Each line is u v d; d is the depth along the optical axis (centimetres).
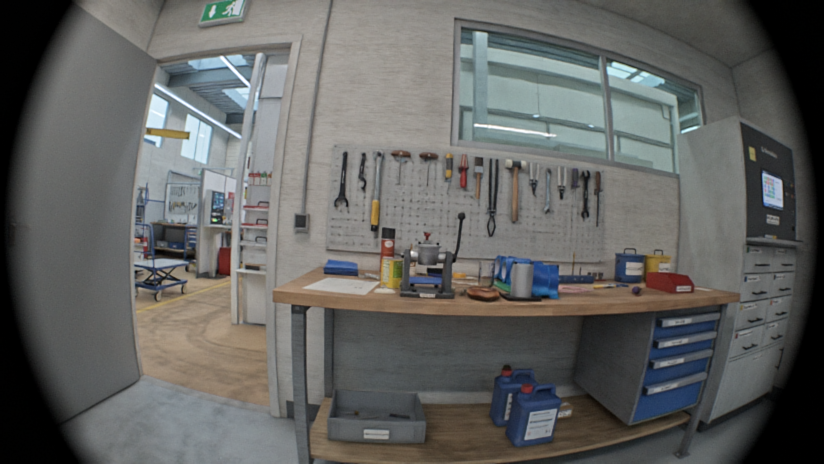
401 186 182.0
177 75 782.3
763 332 133.1
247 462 128.4
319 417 149.4
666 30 189.2
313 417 180.6
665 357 120.1
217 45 177.9
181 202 851.0
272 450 143.5
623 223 189.7
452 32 185.8
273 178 179.6
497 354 185.5
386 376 182.7
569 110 375.9
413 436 133.5
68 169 116.3
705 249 164.2
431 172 182.7
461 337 184.7
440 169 183.0
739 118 132.4
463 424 152.4
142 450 108.2
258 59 350.1
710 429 134.8
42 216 99.7
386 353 182.8
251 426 161.7
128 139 164.9
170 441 124.6
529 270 115.6
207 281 565.0
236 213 348.4
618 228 189.5
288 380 180.2
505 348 185.8
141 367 183.3
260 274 361.5
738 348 131.5
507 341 185.8
